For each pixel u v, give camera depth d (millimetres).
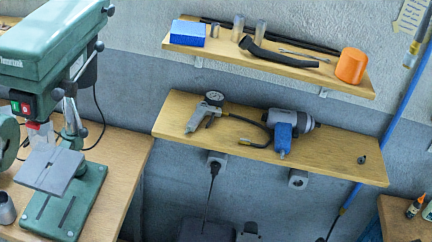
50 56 659
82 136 865
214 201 1606
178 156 1464
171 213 1695
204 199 1606
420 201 1303
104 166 1182
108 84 1282
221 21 1071
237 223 1682
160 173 1537
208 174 1507
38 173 884
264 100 1253
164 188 1593
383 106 1210
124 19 1116
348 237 1674
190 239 1404
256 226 1469
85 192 1082
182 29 927
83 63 897
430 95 1150
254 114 1239
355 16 1028
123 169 1230
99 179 1135
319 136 1219
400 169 1377
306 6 1032
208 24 1054
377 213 1481
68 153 964
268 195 1544
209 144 1084
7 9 1111
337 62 1036
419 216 1382
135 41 1164
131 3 1079
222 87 1240
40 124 779
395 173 1393
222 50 941
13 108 699
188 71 1217
